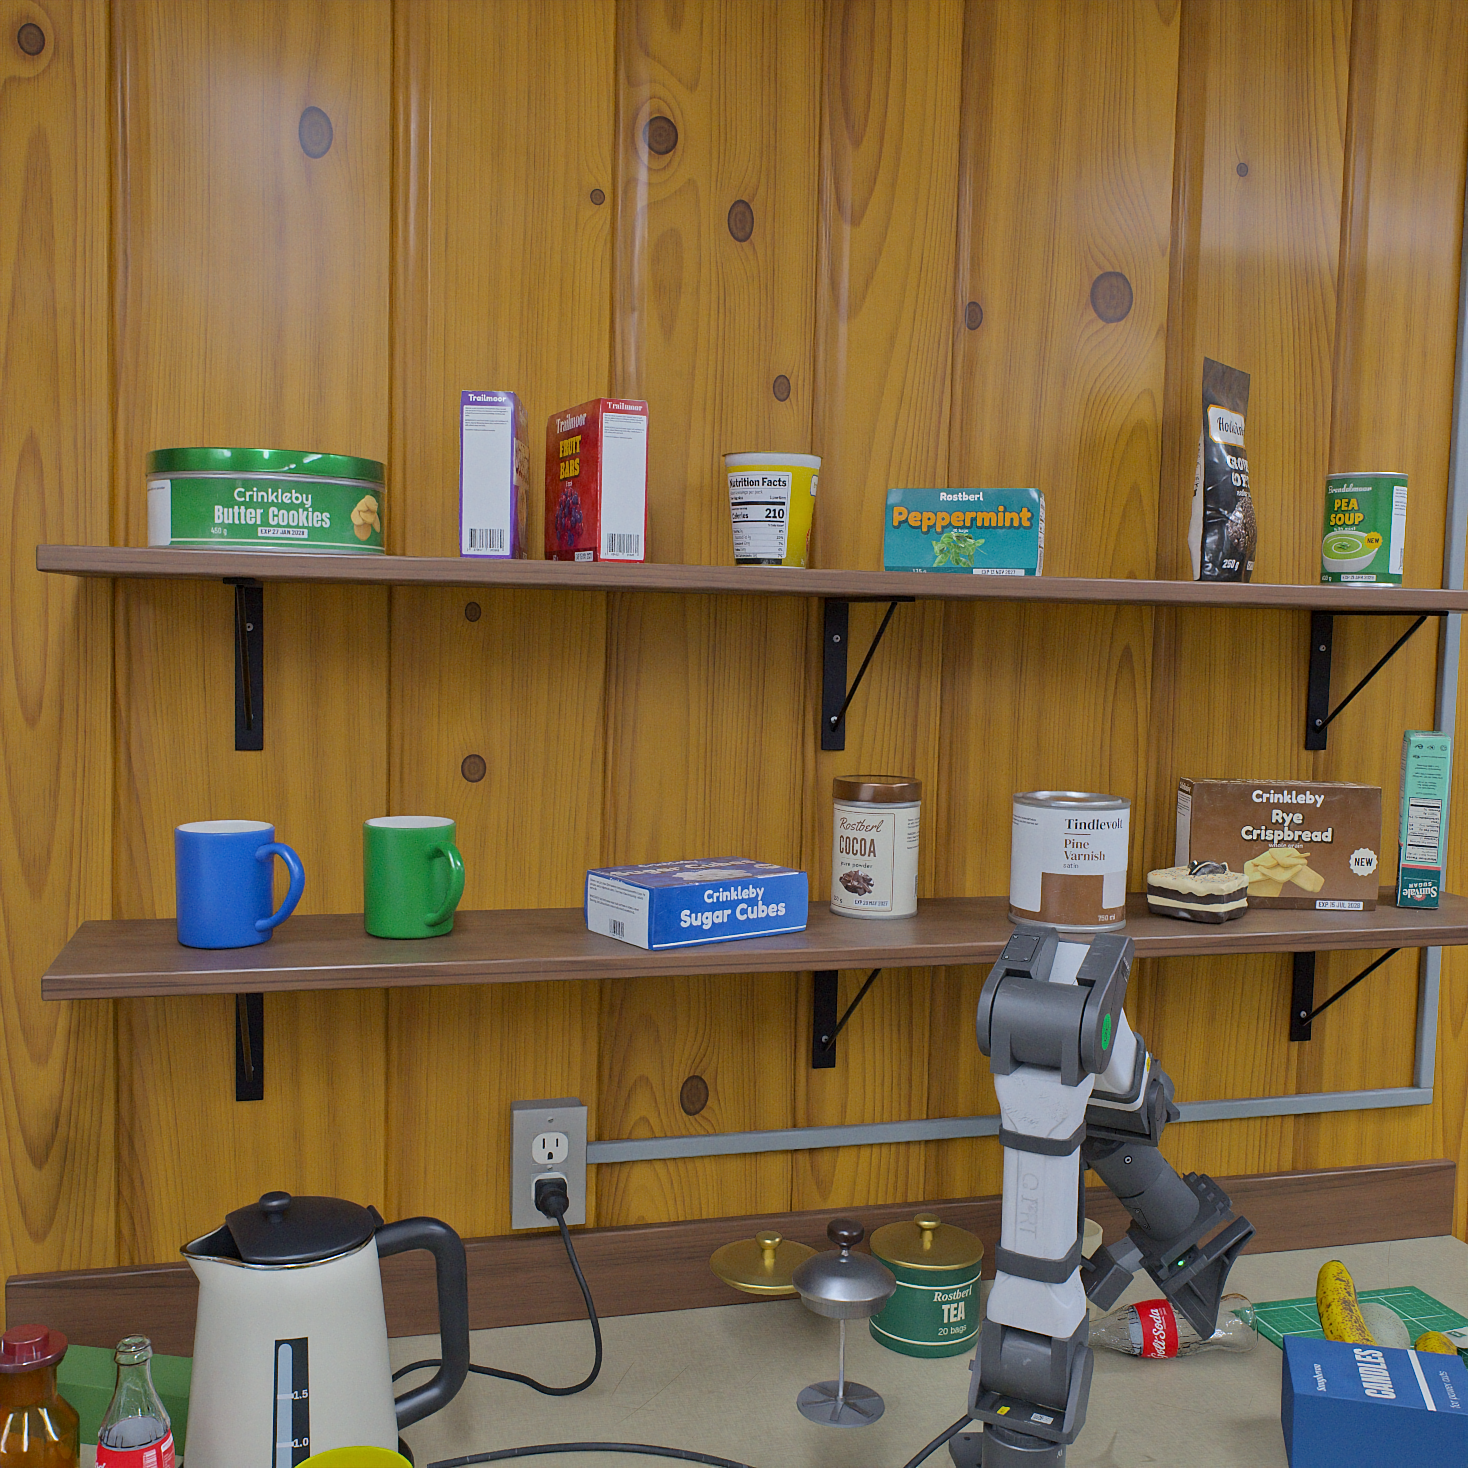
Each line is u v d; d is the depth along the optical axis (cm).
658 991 148.7
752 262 145.3
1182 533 159.5
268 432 135.4
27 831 132.9
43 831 133.2
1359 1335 134.6
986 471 153.2
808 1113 154.2
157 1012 136.9
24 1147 134.9
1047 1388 114.1
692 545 146.0
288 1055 140.1
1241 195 158.0
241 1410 108.3
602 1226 149.3
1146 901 155.4
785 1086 152.9
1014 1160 114.5
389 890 128.5
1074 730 158.0
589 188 140.8
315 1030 140.6
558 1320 146.6
